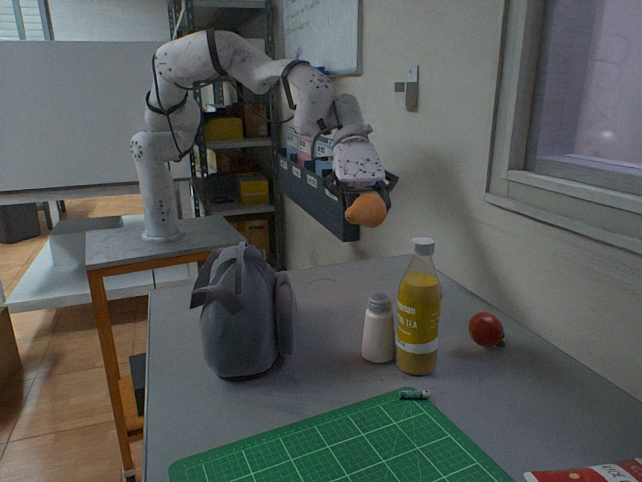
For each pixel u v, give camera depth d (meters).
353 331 0.860
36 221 3.915
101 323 1.244
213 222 1.537
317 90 0.952
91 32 5.501
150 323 0.904
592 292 0.766
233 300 0.675
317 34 1.842
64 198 2.128
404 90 1.262
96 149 2.094
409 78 1.230
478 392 0.684
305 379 0.722
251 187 2.717
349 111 1.001
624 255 0.704
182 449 0.587
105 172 2.135
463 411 0.645
